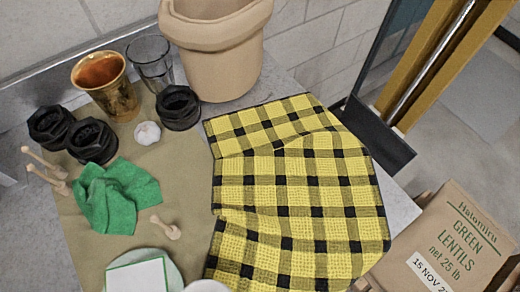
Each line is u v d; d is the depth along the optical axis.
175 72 0.637
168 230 0.409
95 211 0.430
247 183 0.493
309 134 0.525
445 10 0.770
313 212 0.467
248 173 0.503
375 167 0.516
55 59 0.519
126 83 0.498
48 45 0.497
